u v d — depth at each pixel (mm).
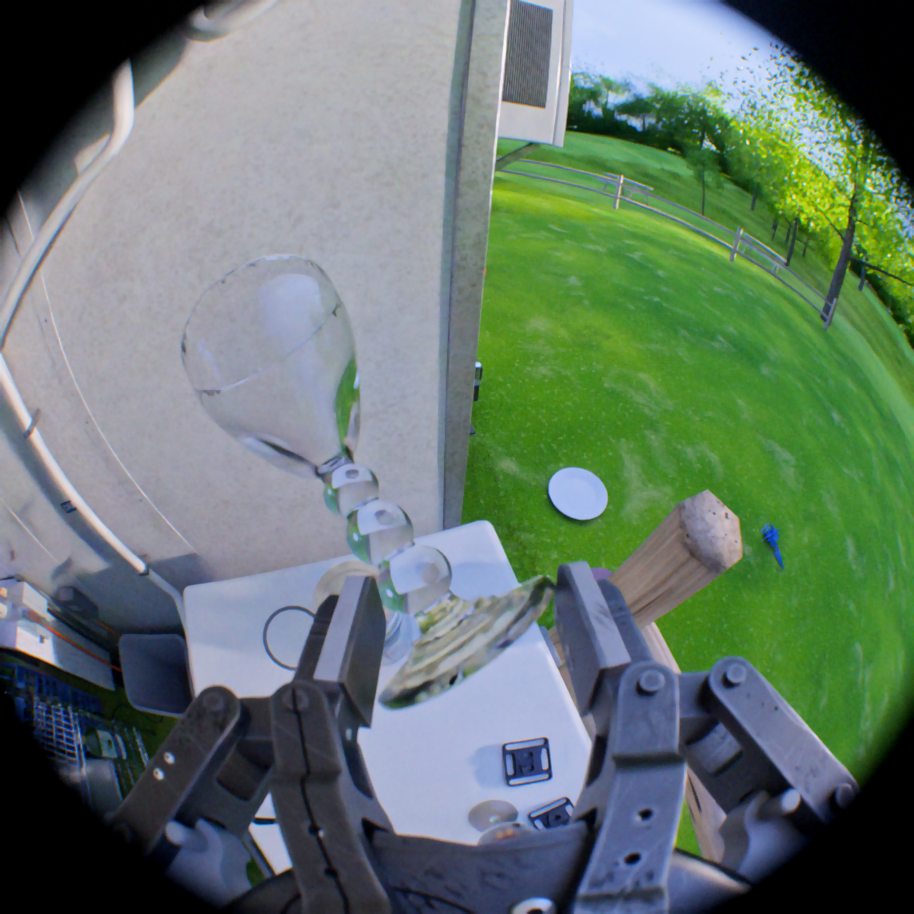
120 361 258
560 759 288
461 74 184
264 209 238
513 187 7085
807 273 9947
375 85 175
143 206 156
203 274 255
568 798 245
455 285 376
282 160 207
